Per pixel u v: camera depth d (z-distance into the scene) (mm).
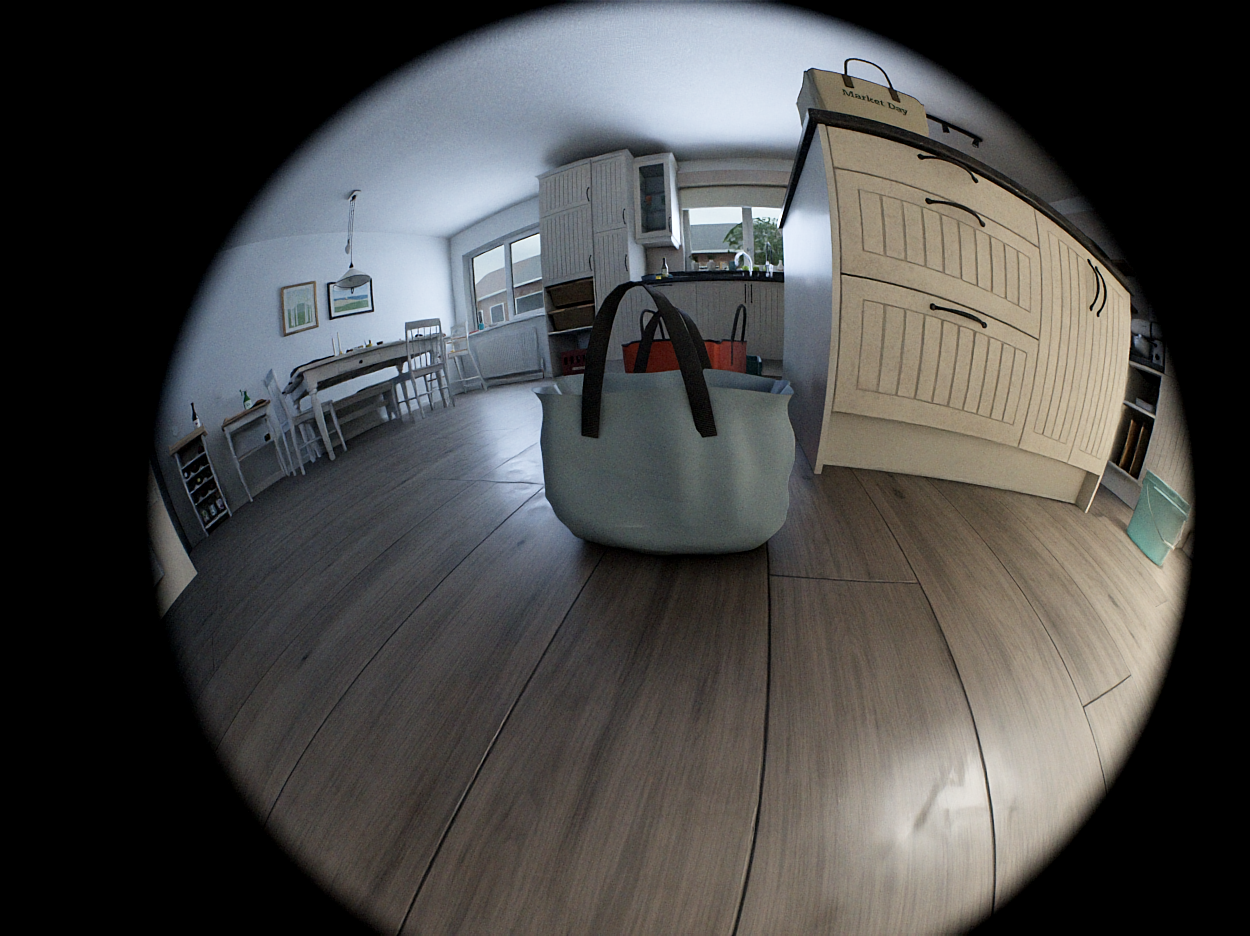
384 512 610
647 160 1671
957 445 595
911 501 556
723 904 88
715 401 315
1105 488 574
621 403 333
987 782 102
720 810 163
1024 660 191
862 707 224
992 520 465
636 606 368
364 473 941
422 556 453
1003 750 119
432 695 235
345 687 204
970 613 285
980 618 272
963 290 355
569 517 416
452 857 93
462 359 3612
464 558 451
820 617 332
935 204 265
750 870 113
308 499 764
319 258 986
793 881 97
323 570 391
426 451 1077
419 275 2393
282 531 531
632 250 2193
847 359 532
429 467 882
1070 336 244
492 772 178
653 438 341
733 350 637
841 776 170
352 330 1813
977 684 198
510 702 247
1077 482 450
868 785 155
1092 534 331
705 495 365
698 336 466
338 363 1229
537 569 430
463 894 64
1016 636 225
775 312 2175
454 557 453
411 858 74
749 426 337
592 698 260
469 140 856
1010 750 114
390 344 1619
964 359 436
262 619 227
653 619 350
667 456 345
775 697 252
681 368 290
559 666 291
